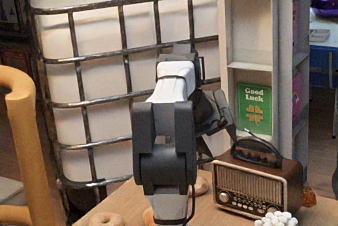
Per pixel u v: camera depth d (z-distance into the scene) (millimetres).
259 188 1324
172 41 2648
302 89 1943
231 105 1897
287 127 1847
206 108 1152
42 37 2557
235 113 1931
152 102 860
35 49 2673
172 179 845
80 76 2542
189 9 2589
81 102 2580
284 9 1703
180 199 864
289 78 1778
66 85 2574
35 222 1942
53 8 2400
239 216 1393
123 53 2553
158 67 1009
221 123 1159
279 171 1304
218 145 2916
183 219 886
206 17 2655
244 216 1391
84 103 2580
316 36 3767
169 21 2624
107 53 2533
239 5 1774
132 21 2562
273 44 1722
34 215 1930
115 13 2551
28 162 1848
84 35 2510
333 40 3690
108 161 2758
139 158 846
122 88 2647
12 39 4684
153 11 2609
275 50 1743
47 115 2701
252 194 1344
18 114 1781
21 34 4610
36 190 1891
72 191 2808
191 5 2583
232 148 1374
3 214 2445
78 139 2678
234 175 1361
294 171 1310
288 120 1835
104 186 2795
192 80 1011
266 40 1771
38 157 1861
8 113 1800
